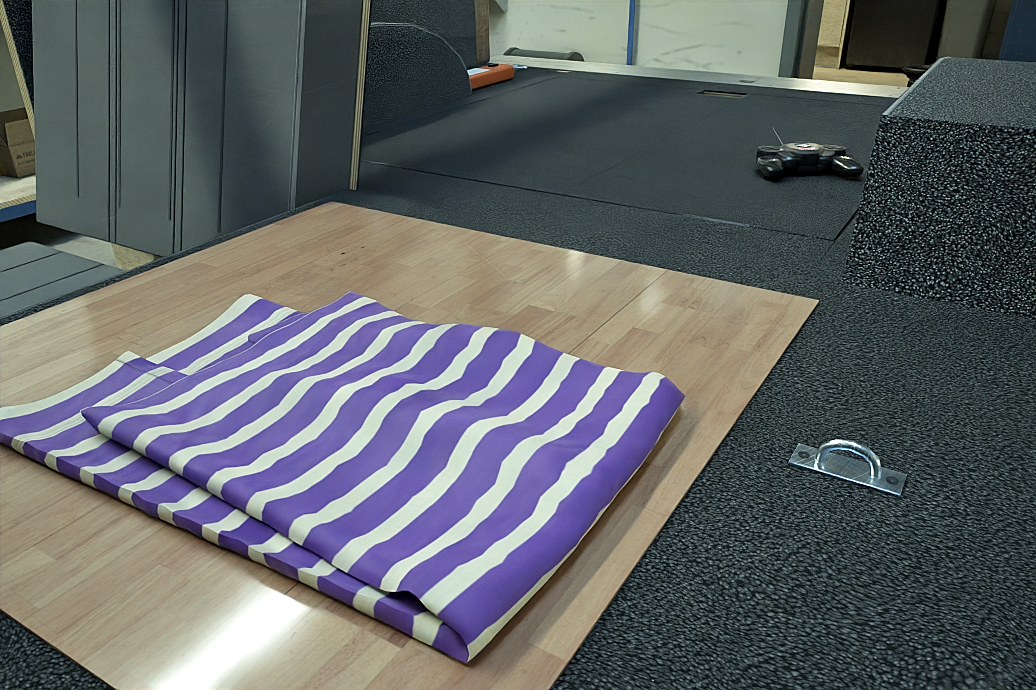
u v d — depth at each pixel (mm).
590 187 1097
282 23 873
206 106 952
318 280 717
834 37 5814
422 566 369
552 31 3562
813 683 337
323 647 354
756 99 1615
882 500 442
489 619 346
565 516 400
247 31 901
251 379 539
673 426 505
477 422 469
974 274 694
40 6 1083
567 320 640
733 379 555
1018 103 751
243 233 834
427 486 439
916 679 338
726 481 458
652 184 1106
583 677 341
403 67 1481
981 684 336
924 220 708
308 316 628
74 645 357
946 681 337
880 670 343
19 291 986
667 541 415
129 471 461
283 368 556
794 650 352
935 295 710
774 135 1347
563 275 721
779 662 347
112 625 366
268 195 923
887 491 446
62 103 1091
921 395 538
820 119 1449
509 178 1140
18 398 543
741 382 552
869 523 425
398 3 1753
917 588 384
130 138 1031
